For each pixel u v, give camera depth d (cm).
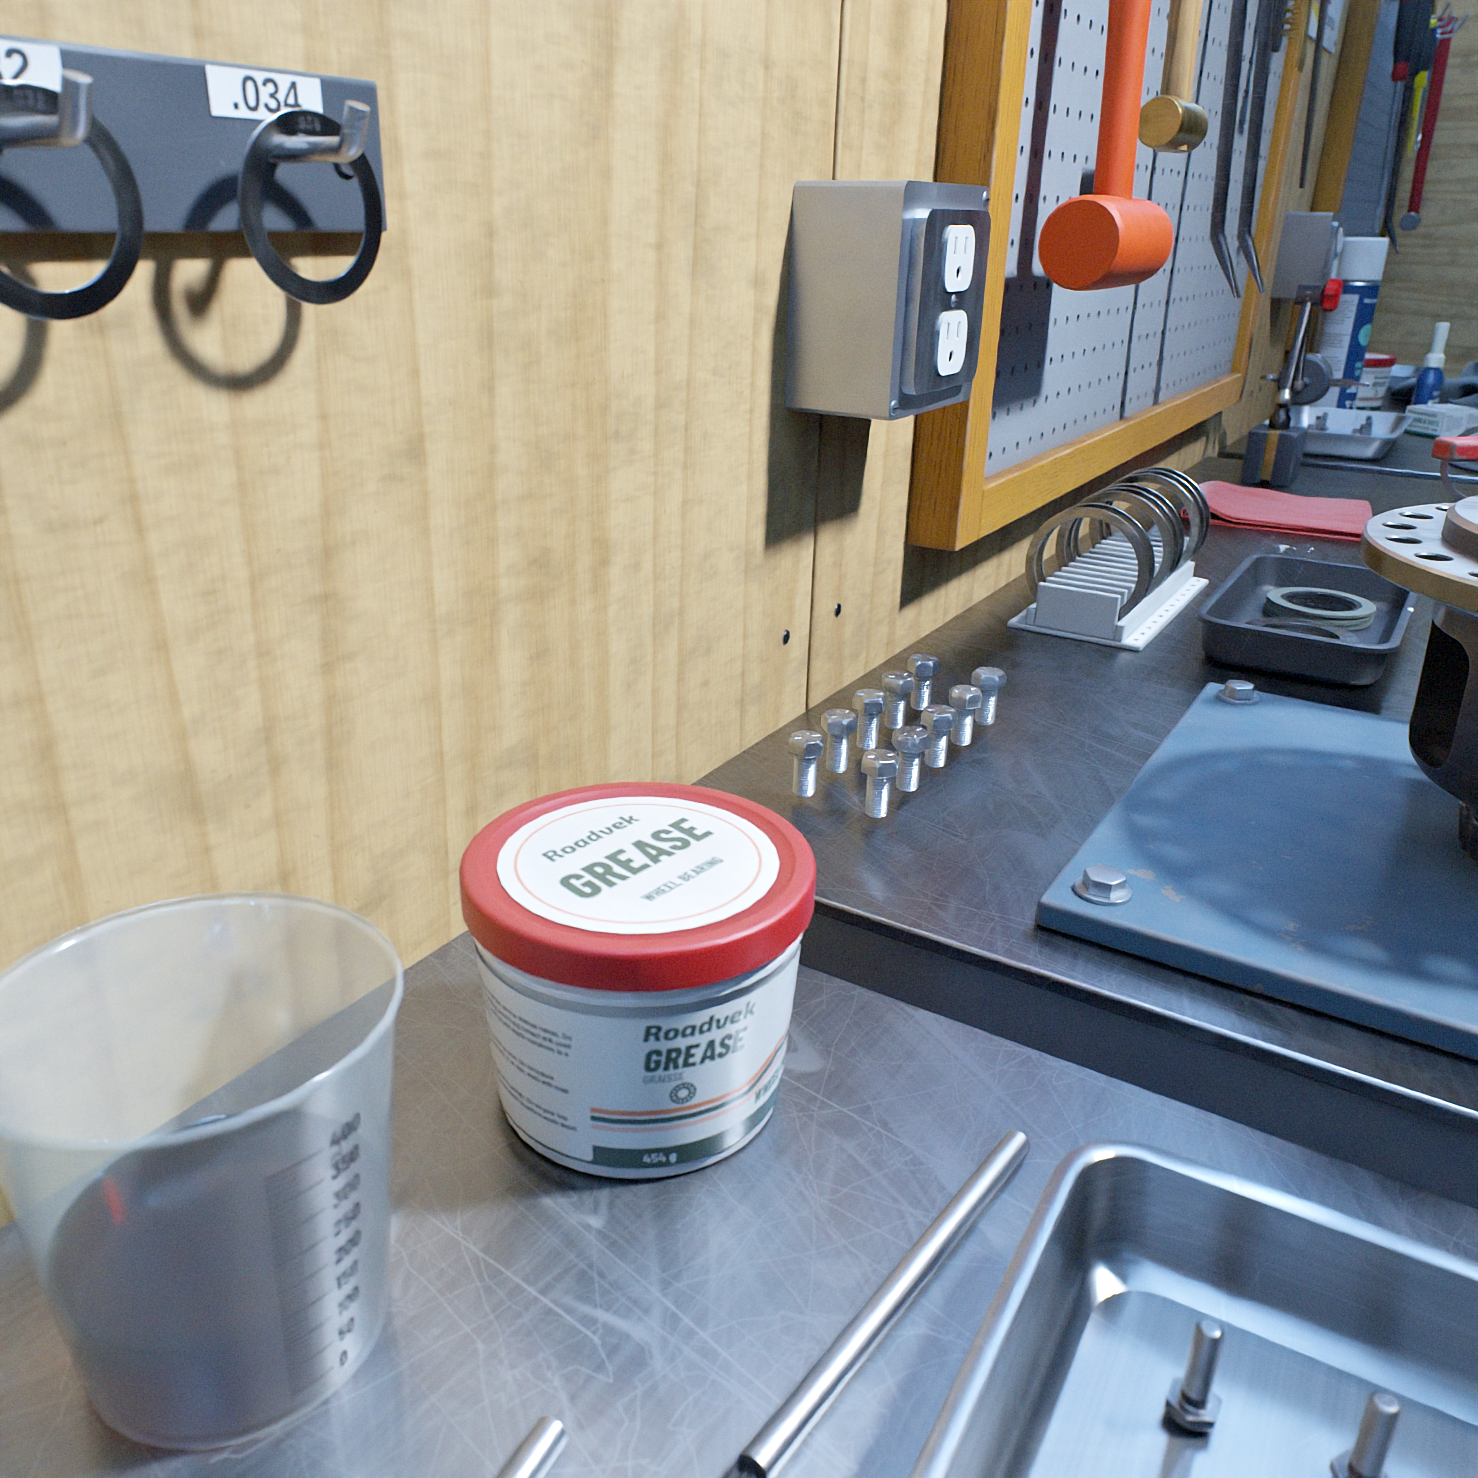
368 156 35.5
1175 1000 44.1
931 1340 30.6
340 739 40.5
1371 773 59.8
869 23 59.0
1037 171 75.5
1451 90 243.7
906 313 56.5
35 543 30.5
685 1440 28.0
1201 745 62.7
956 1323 31.1
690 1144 35.1
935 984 52.2
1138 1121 38.2
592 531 49.5
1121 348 99.5
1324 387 138.3
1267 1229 30.5
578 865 36.0
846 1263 32.8
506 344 43.0
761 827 38.5
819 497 65.6
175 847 36.0
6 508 29.7
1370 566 48.1
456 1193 34.9
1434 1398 28.8
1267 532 111.6
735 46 50.4
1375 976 43.6
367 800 42.2
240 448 34.9
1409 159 250.8
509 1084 36.1
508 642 46.6
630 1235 33.6
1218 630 76.7
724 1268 32.6
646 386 50.4
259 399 35.0
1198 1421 27.8
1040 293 80.7
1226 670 76.9
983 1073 40.2
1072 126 78.9
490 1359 29.9
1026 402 83.1
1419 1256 28.8
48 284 29.4
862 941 53.6
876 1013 43.2
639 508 51.9
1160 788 57.8
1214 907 47.8
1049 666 77.1
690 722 59.3
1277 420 131.3
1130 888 48.7
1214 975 45.2
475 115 39.5
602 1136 34.7
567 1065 33.8
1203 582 94.1
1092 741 66.0
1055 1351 29.8
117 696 33.3
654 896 34.4
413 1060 40.4
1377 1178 36.0
